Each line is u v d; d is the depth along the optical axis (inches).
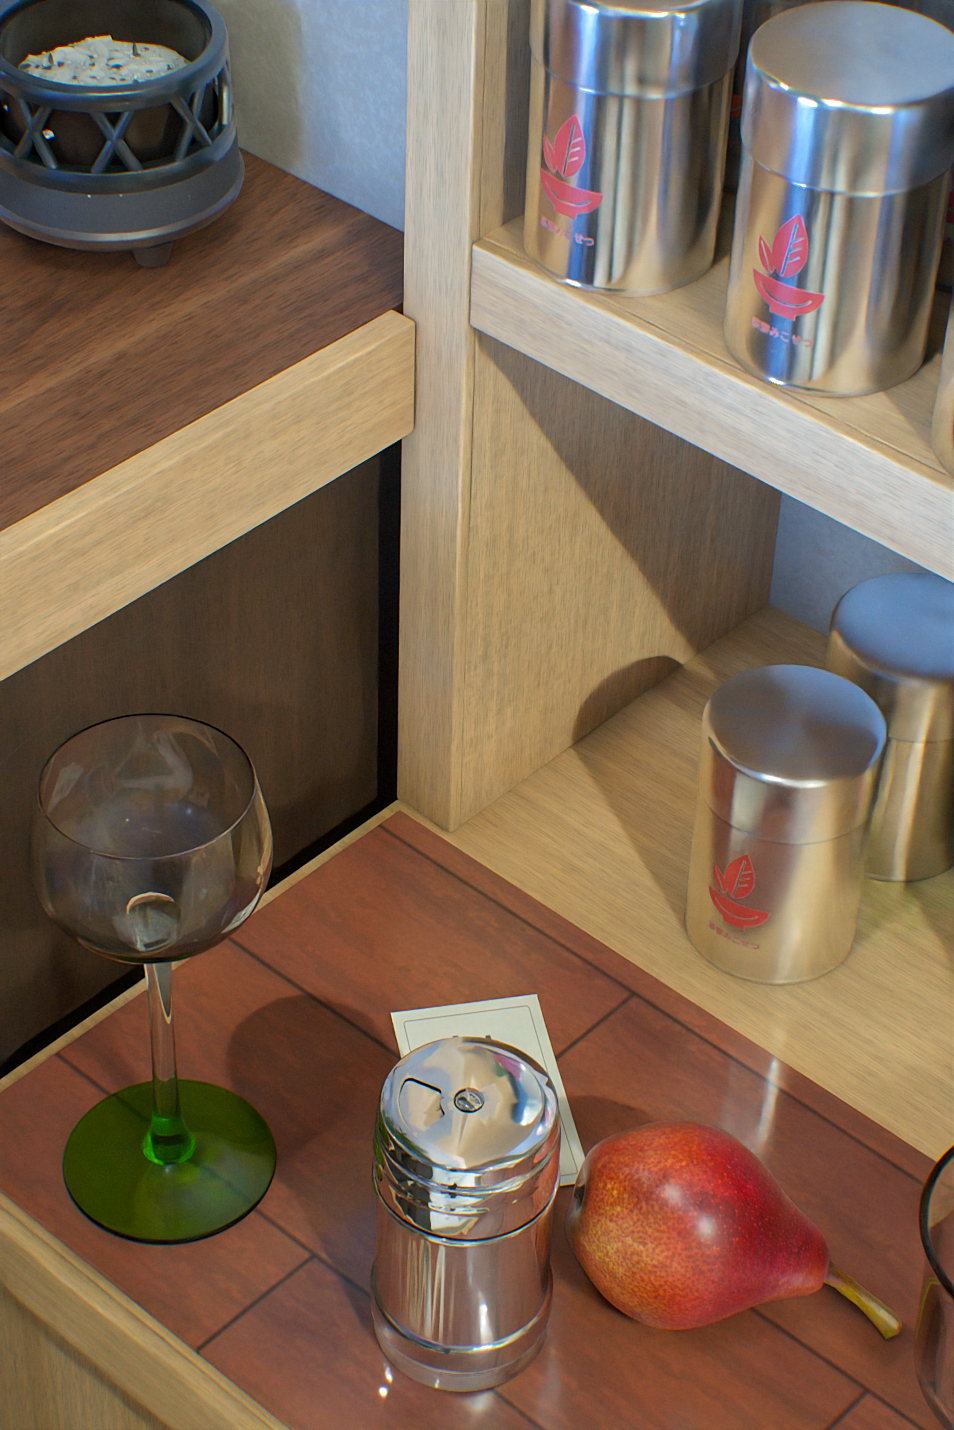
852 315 36.12
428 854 45.91
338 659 45.32
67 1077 42.28
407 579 43.98
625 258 38.13
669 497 46.68
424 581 43.71
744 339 37.09
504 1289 37.16
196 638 42.32
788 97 34.55
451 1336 37.60
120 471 38.10
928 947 44.85
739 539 49.10
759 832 42.21
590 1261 38.29
